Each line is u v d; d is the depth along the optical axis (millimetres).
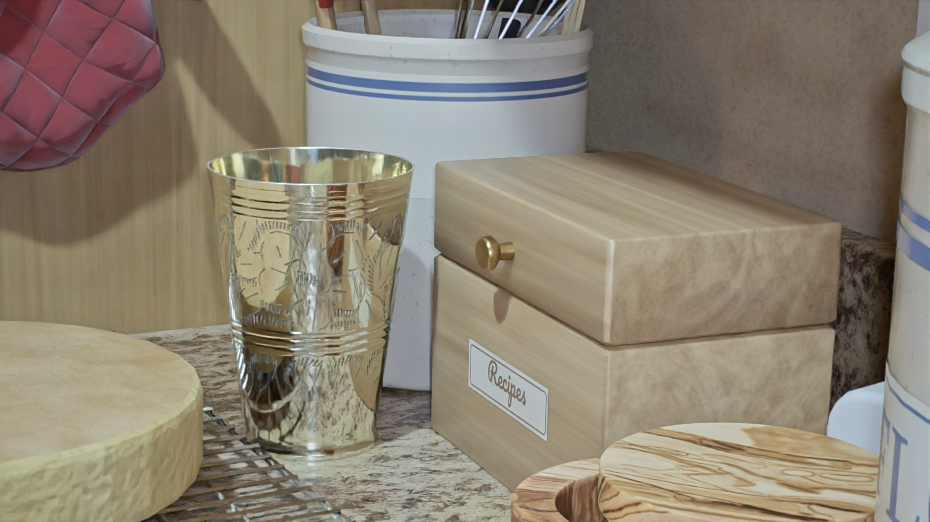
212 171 793
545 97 893
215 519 700
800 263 716
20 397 704
